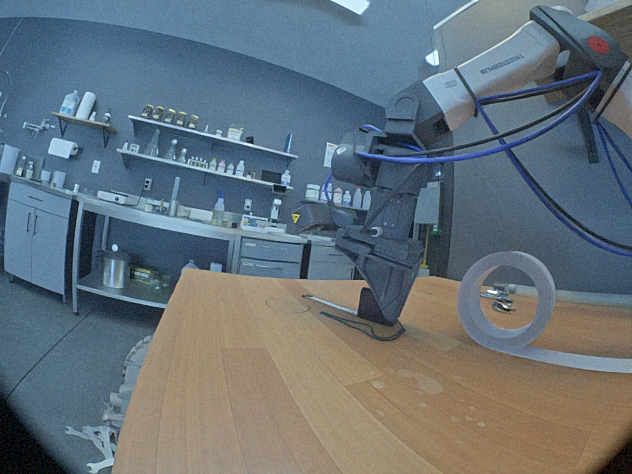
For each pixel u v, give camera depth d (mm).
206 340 159
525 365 133
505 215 522
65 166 1374
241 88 2328
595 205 316
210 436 64
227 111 2238
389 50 2105
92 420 319
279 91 2534
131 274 1497
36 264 846
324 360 167
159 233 1806
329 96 2839
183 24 1831
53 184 1063
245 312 244
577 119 369
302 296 348
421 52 2038
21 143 1074
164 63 1934
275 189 2092
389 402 113
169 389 87
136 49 1775
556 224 393
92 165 1530
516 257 190
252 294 318
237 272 1588
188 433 61
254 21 1866
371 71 2493
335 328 241
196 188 2026
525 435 57
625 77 113
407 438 78
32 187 910
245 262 1605
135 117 1604
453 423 85
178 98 2000
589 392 64
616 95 127
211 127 2147
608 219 283
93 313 1068
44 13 1018
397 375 147
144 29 1807
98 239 1496
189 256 1914
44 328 598
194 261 1930
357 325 256
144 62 1824
